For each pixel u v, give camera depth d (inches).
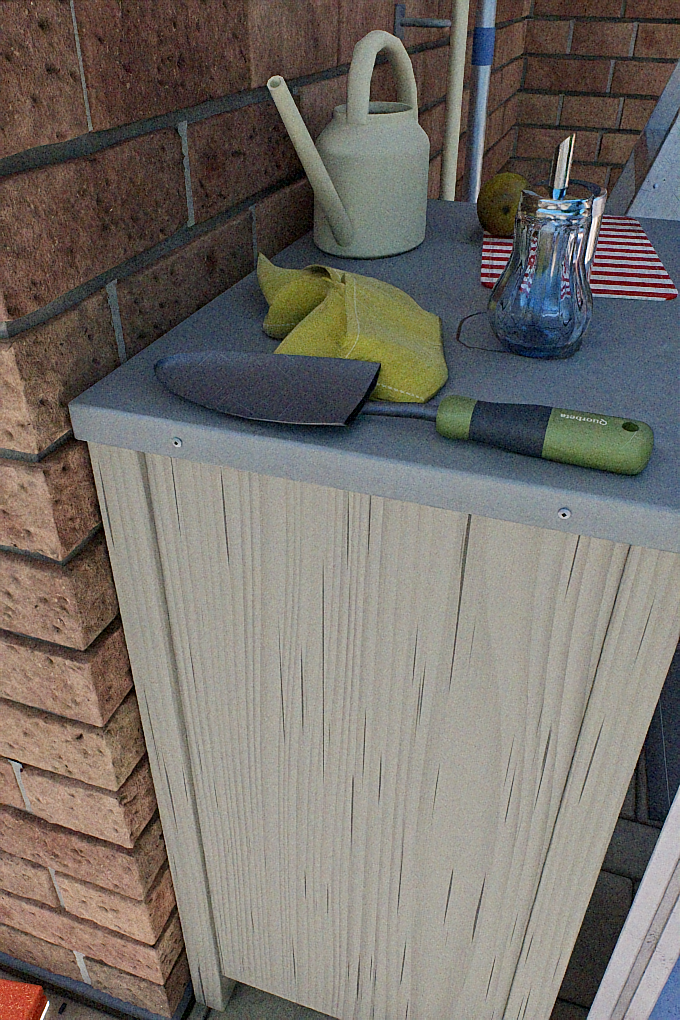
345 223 29.07
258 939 34.25
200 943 35.58
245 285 27.98
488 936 28.43
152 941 33.15
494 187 31.47
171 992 36.52
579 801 22.70
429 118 50.94
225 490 21.14
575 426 17.36
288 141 30.75
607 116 84.95
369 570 21.01
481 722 22.71
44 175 18.14
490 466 17.82
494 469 17.71
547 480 17.35
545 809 23.82
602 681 20.07
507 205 31.40
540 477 17.45
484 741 23.09
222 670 25.23
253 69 26.93
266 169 29.39
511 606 20.13
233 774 28.15
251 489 20.83
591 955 41.43
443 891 27.83
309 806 27.70
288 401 19.86
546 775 23.02
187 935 35.57
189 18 22.68
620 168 87.30
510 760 23.17
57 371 20.12
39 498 20.84
